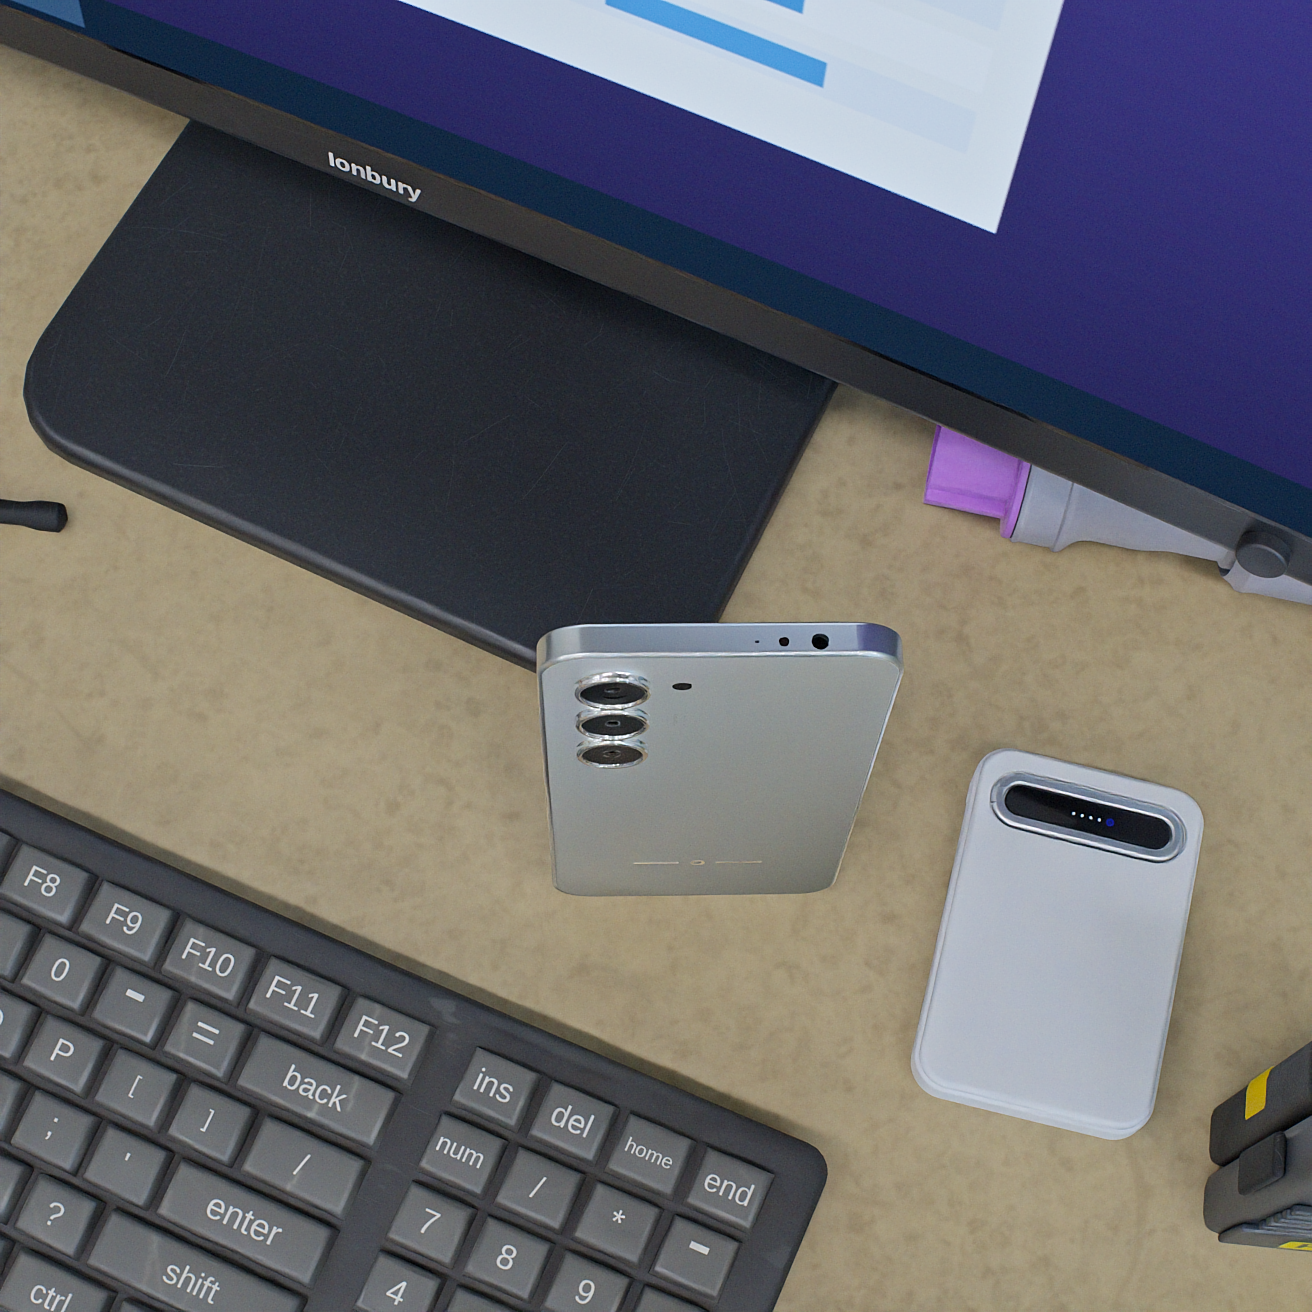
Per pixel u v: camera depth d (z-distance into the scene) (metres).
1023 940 0.580
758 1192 0.541
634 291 0.537
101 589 0.628
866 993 0.587
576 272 0.542
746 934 0.593
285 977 0.559
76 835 0.578
